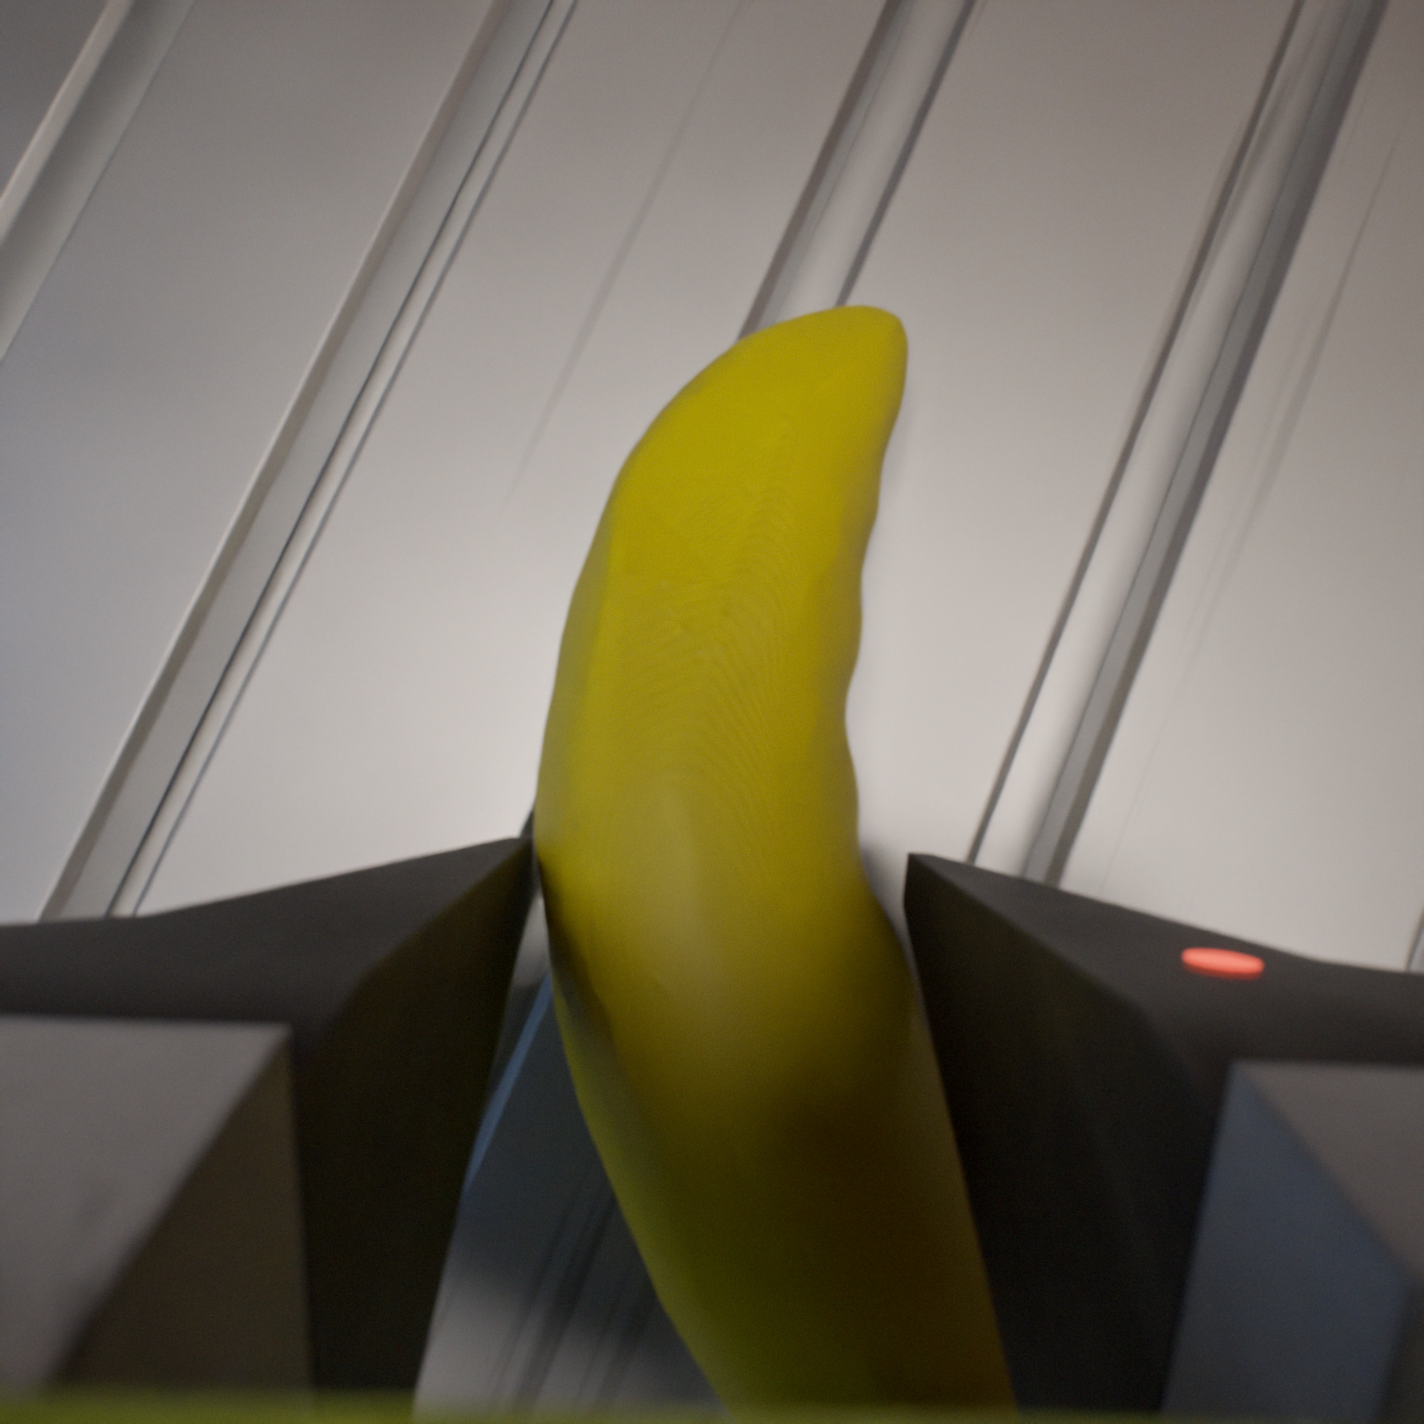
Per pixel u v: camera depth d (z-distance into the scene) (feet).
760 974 0.273
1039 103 0.430
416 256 0.462
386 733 0.402
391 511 0.416
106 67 0.461
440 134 0.444
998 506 0.405
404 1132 0.193
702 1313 0.272
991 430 0.410
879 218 0.427
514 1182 0.376
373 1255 0.176
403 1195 0.194
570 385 0.420
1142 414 0.411
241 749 0.404
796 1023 0.271
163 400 0.427
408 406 0.422
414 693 0.404
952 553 0.403
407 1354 0.202
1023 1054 0.218
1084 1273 0.181
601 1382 0.365
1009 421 0.410
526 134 0.438
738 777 0.286
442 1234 0.229
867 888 0.314
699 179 0.431
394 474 0.418
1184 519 0.405
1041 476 0.406
